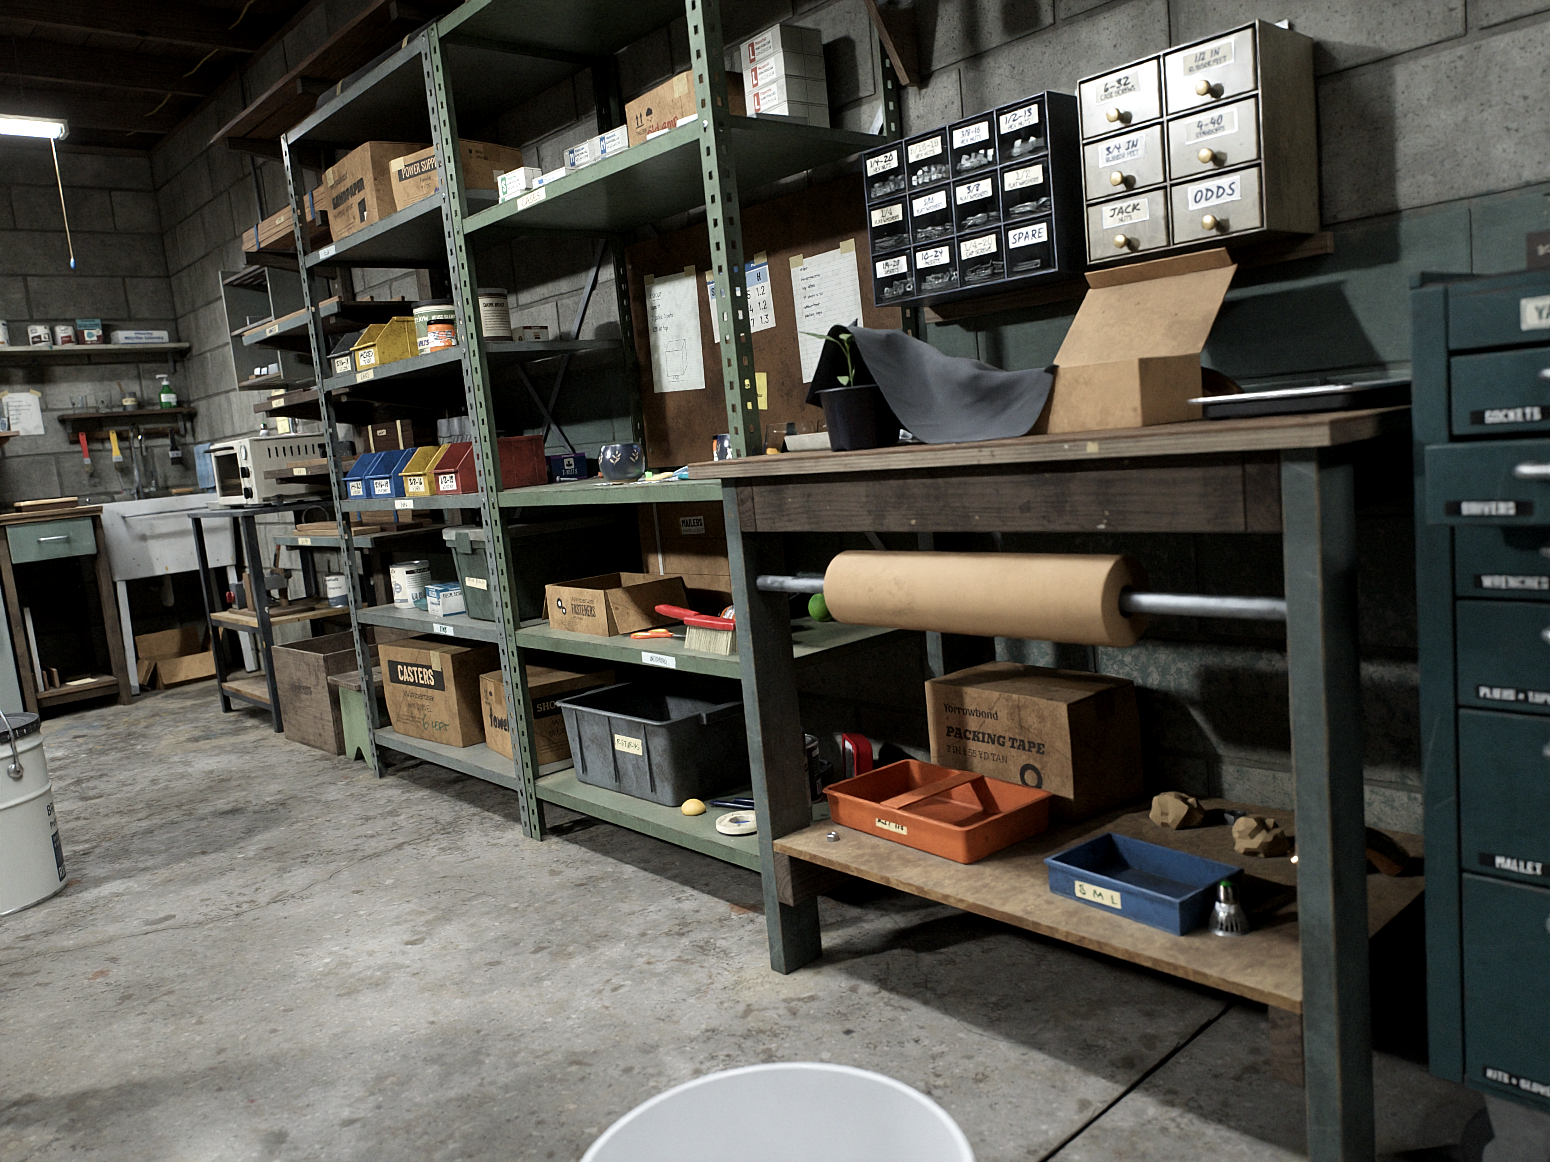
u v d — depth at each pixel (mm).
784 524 1750
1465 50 1485
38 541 4708
